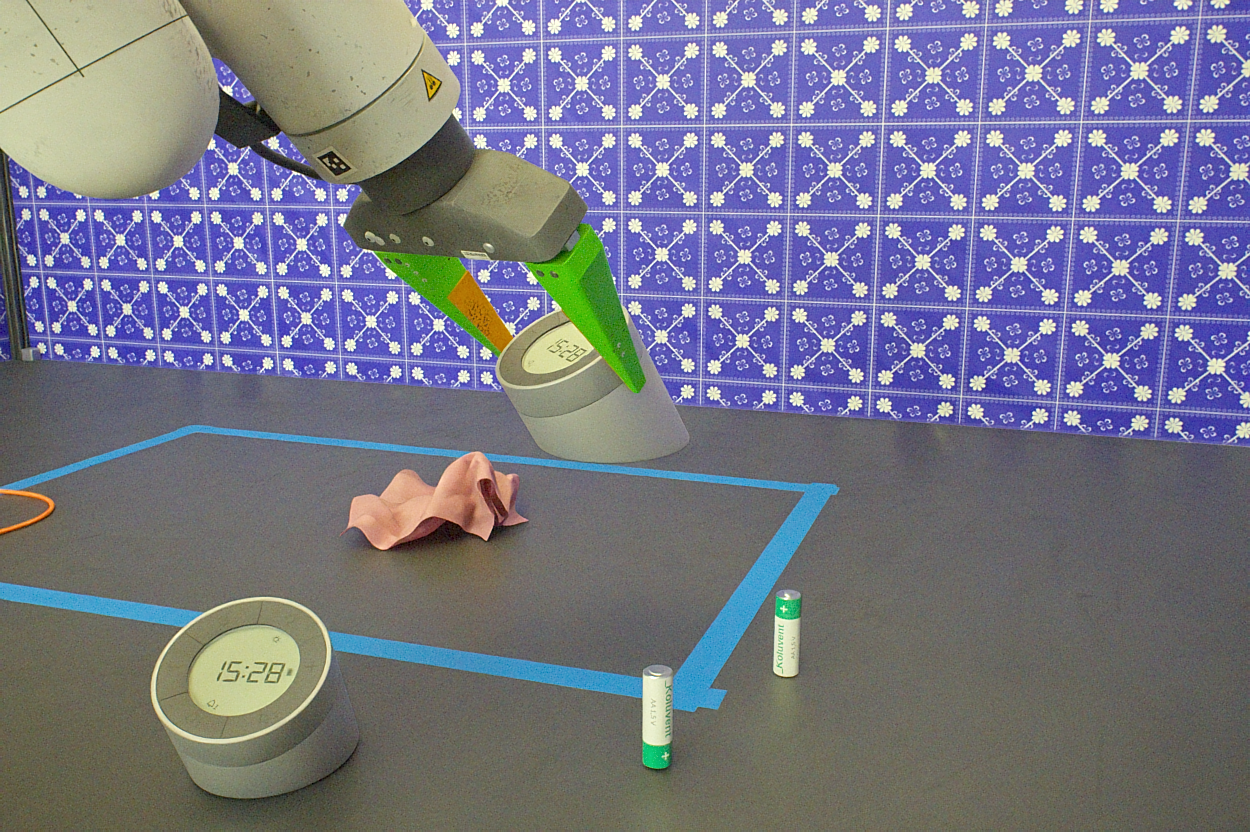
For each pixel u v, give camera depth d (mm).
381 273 1454
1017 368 1220
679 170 1297
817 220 1257
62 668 643
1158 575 793
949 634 692
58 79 343
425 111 460
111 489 999
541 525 900
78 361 1651
